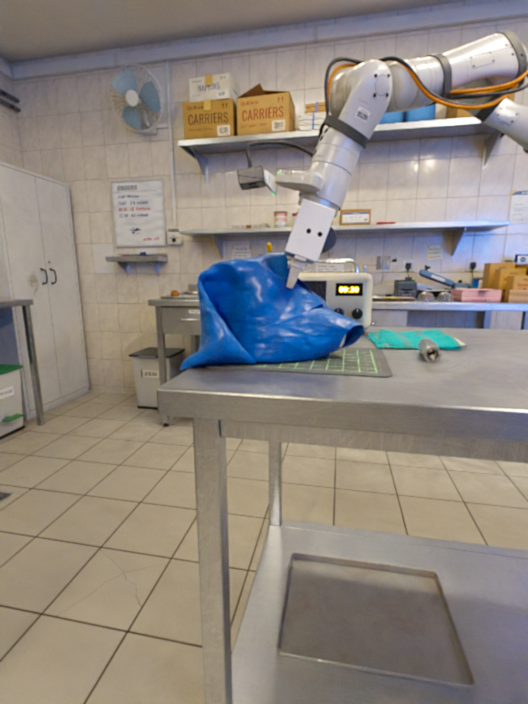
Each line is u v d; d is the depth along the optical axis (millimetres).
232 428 536
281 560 1068
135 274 3135
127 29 2589
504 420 418
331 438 509
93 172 3032
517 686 739
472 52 613
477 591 961
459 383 516
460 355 697
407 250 2677
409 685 741
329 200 576
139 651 1051
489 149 2397
